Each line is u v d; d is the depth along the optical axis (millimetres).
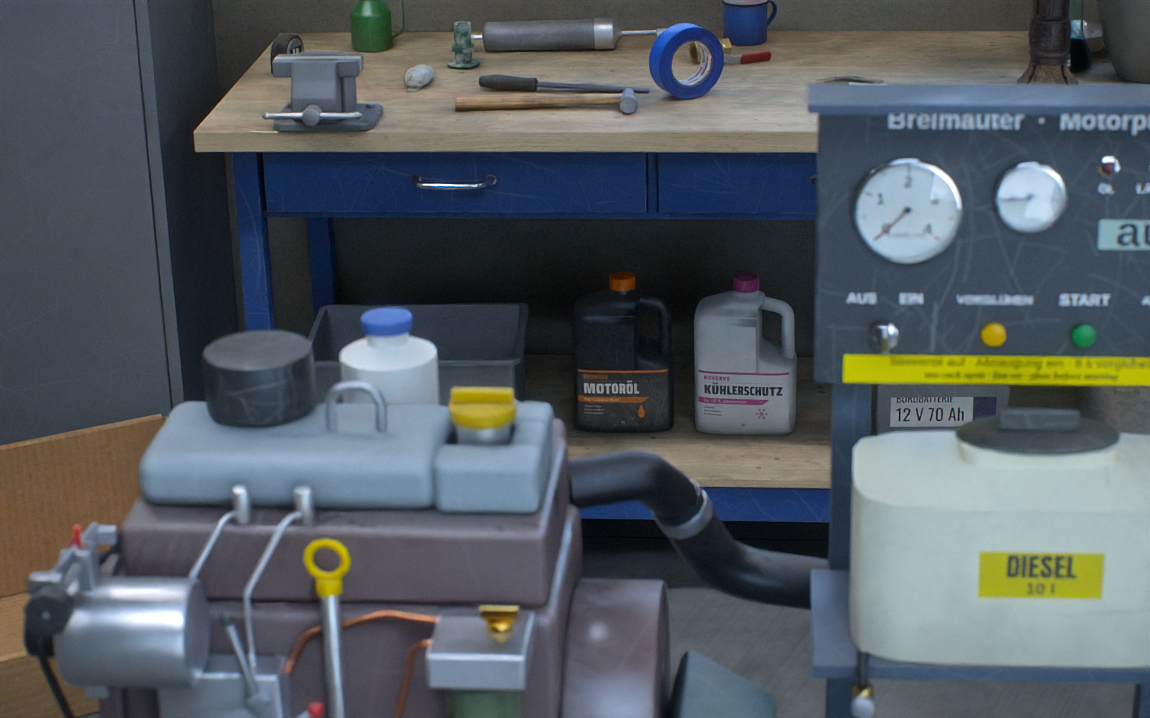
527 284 4628
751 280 4148
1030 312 2309
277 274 4668
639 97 3954
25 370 4298
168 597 2096
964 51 4204
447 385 4145
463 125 3816
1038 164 2243
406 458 2176
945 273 2302
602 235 4575
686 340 4643
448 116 3871
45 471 4164
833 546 2453
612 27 4240
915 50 4219
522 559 2149
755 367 4164
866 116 2249
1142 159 2240
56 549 4224
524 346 4288
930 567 2229
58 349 4276
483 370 4131
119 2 4015
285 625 2181
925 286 2309
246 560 2176
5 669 3716
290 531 2163
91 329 4254
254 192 3921
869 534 2241
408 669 2140
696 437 4219
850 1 4356
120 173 4134
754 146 3753
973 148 2251
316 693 2206
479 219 4586
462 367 4130
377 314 2370
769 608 4112
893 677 2269
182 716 2177
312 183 3904
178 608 2087
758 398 4185
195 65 4343
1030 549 2210
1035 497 2207
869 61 4150
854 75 4060
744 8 4245
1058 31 3881
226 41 4494
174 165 4204
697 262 4579
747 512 4075
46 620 2006
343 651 2186
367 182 3894
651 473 2430
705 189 3846
